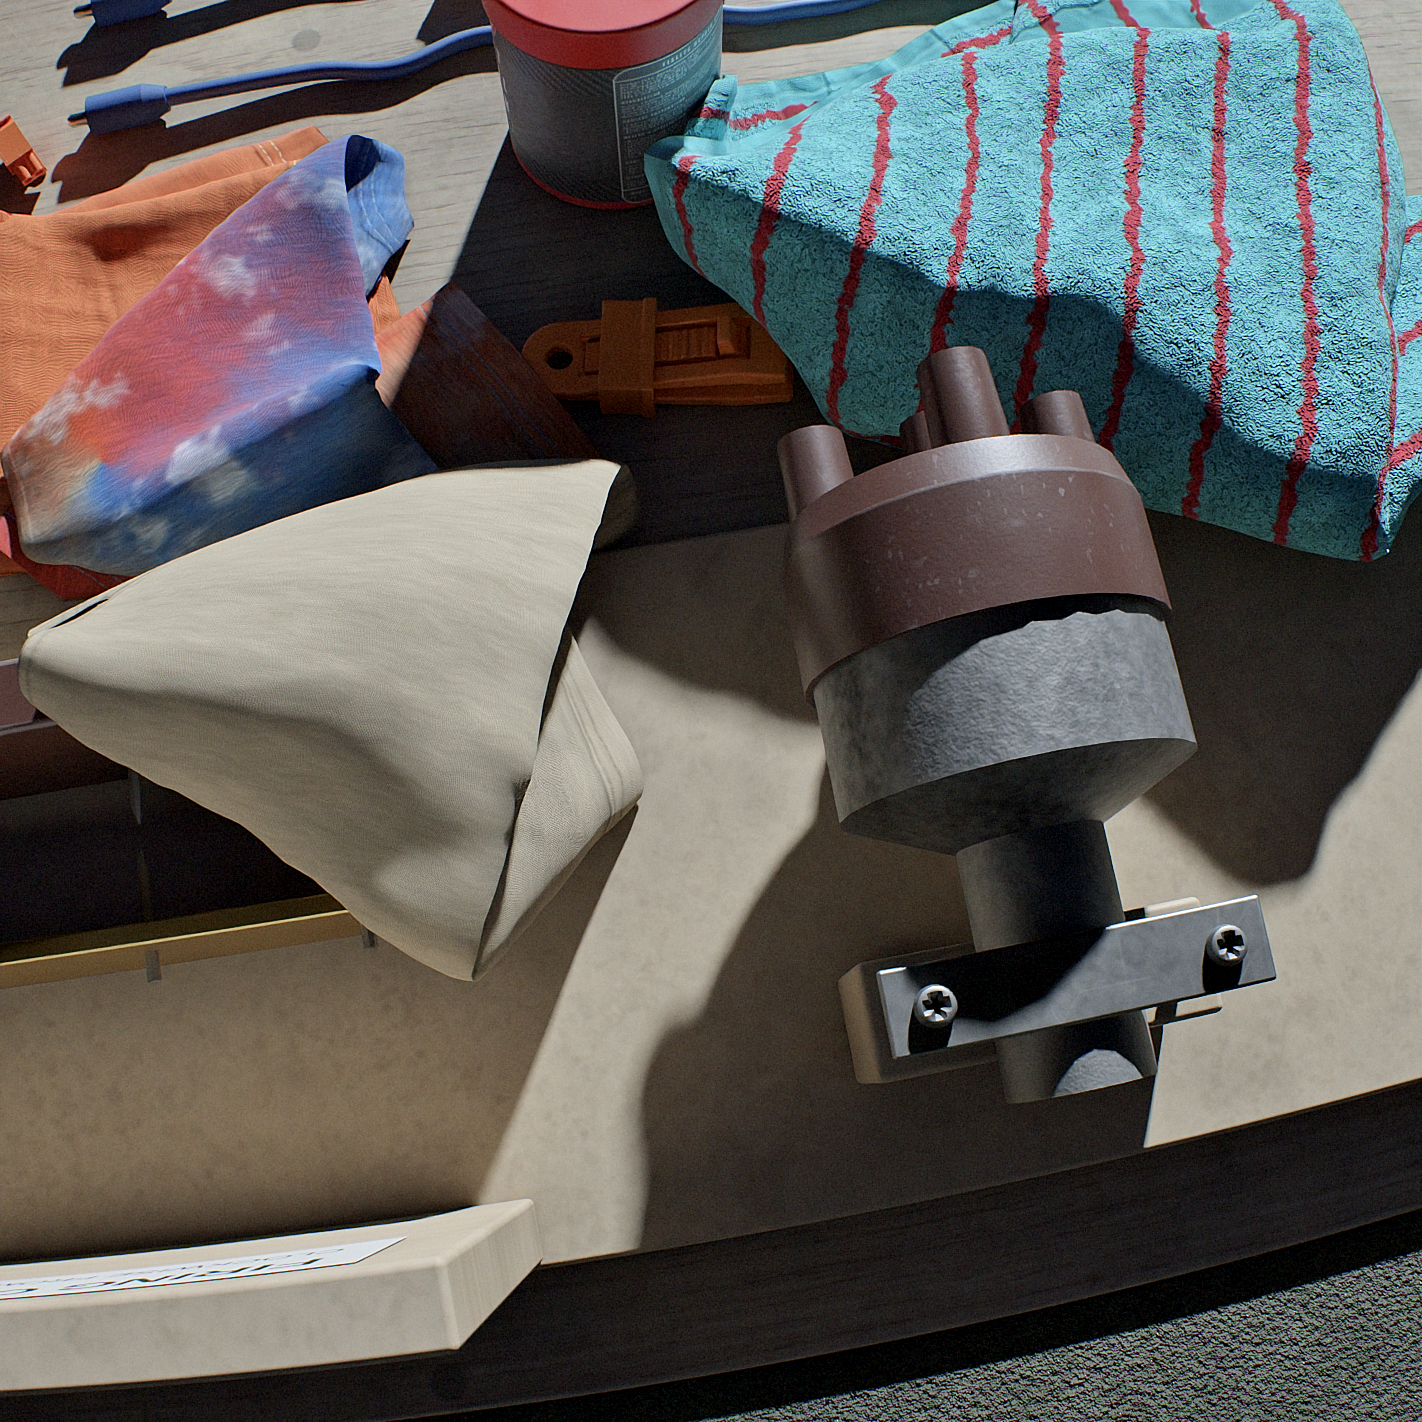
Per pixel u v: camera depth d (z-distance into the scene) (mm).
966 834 333
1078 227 411
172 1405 386
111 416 437
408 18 506
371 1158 388
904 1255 402
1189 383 401
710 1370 393
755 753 419
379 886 349
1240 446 399
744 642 427
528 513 393
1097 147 426
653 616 428
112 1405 385
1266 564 435
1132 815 415
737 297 429
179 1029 396
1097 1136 392
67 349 458
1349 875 411
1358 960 405
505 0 394
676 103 437
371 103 496
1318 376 396
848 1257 401
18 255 454
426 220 483
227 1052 395
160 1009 397
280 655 343
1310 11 440
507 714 353
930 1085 396
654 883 409
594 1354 393
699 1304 398
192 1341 241
